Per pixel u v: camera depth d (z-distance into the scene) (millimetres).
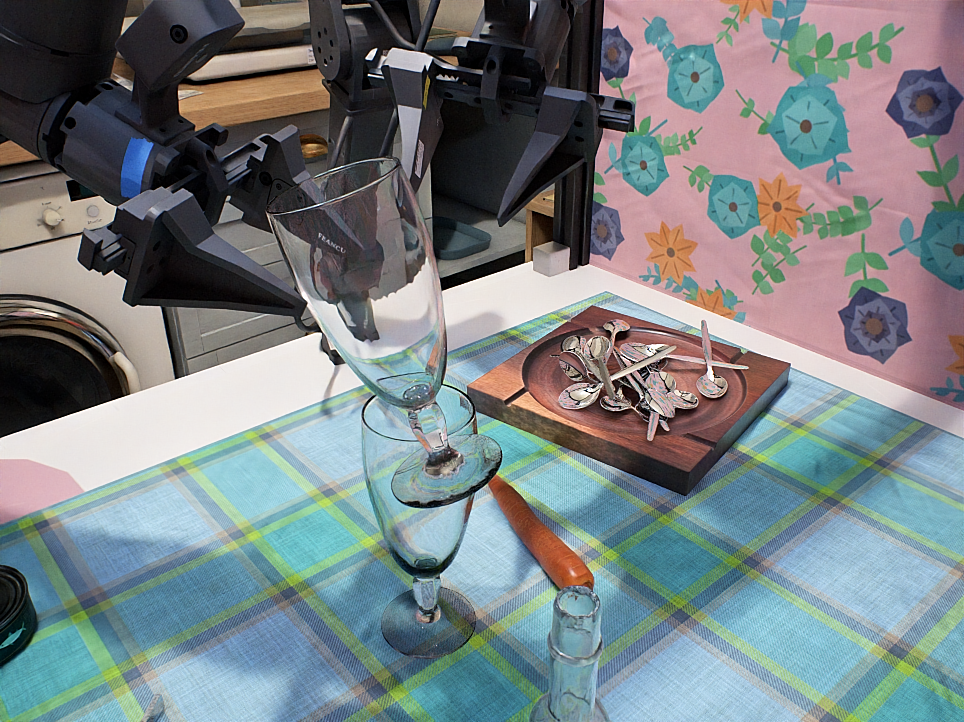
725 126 1001
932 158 834
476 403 882
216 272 431
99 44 427
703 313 1098
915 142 841
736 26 951
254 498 760
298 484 778
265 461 810
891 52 833
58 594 656
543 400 866
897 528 720
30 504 756
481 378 894
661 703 564
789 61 916
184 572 677
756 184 993
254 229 1634
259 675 586
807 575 671
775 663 594
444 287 2334
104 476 792
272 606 644
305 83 1608
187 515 740
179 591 658
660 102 1062
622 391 901
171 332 1633
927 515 735
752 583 663
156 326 1556
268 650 606
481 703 565
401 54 520
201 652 605
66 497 764
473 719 554
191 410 894
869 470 793
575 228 1199
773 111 948
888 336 925
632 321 1014
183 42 391
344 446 832
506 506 723
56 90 430
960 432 851
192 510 746
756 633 618
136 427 866
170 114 447
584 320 1017
